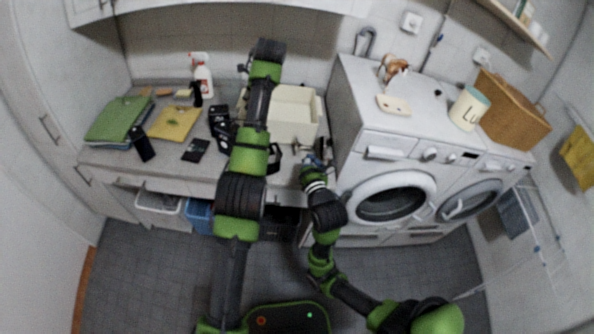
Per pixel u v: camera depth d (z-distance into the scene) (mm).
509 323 908
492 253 1384
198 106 962
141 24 769
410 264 1501
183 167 738
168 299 1097
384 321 408
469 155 691
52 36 357
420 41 880
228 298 338
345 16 824
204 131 868
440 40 818
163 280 1169
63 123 551
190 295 1153
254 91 455
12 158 420
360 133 631
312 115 953
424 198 876
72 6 366
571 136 615
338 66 919
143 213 1191
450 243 1654
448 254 1579
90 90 690
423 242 1572
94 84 708
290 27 875
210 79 945
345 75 805
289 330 932
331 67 1040
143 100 855
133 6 466
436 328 265
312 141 873
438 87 929
